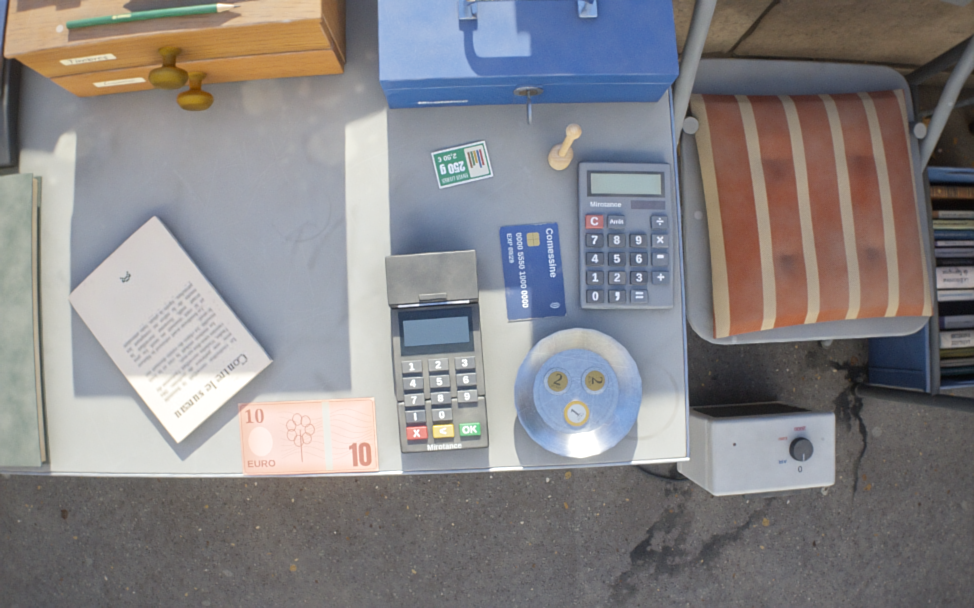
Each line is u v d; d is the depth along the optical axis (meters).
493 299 0.749
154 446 0.745
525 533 1.479
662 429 0.746
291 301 0.749
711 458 1.243
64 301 0.748
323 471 0.745
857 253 1.000
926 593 1.476
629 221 0.740
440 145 0.752
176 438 0.735
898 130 1.008
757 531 1.480
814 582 1.477
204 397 0.736
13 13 0.604
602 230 0.740
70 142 0.752
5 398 0.726
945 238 1.378
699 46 0.892
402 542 1.479
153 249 0.739
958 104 1.113
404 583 1.477
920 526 1.480
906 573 1.477
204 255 0.750
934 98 1.500
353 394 0.747
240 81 0.754
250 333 0.745
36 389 0.728
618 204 0.740
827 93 1.041
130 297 0.738
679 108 0.981
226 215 0.750
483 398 0.720
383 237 0.750
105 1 0.604
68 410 0.746
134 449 0.745
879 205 0.998
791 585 1.477
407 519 1.480
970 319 1.370
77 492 1.480
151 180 0.751
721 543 1.479
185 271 0.739
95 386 0.746
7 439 0.725
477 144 0.751
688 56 0.910
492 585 1.477
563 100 0.742
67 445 0.745
